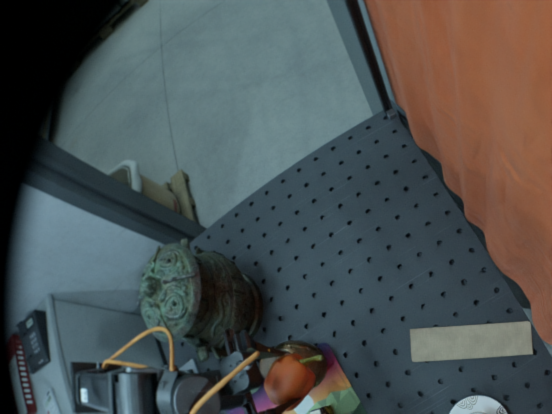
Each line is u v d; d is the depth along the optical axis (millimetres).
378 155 944
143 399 375
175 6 1945
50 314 918
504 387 881
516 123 367
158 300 596
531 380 883
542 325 809
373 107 1291
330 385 880
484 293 904
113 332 1302
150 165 1761
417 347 888
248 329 873
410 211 927
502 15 269
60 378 890
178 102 1809
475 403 866
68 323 1023
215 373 478
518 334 890
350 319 900
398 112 1129
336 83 1788
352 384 883
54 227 764
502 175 505
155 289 581
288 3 1881
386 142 948
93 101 1860
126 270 1236
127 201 1019
